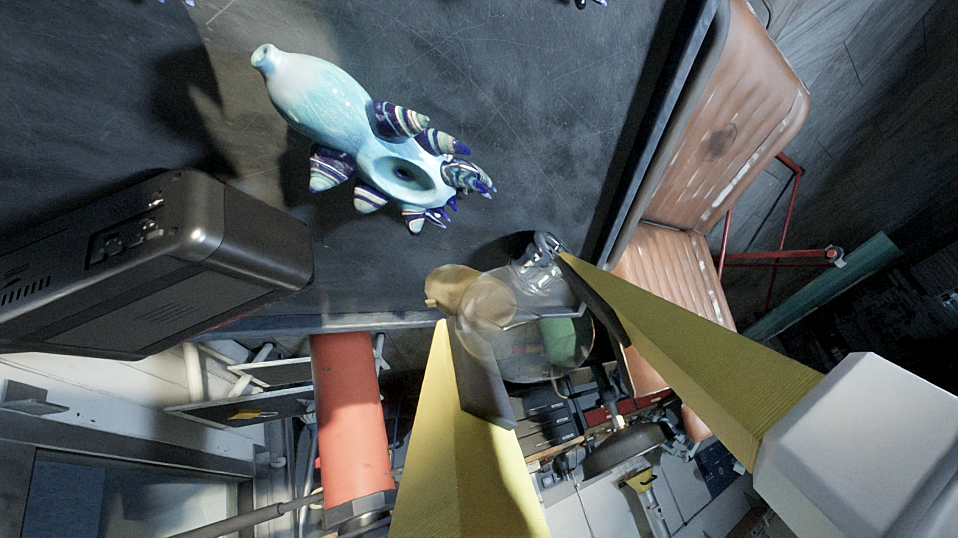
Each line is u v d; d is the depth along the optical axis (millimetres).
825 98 1237
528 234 296
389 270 264
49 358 549
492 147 211
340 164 157
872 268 1157
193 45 126
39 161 135
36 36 111
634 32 188
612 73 203
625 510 2615
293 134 163
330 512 466
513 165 229
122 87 128
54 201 148
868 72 1212
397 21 144
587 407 2893
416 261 268
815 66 1080
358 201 177
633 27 185
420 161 172
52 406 515
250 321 245
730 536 3035
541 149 227
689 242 976
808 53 1022
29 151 132
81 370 591
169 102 136
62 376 561
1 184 136
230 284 161
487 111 191
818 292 1178
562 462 2282
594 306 54
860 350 7240
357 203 178
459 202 237
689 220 938
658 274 834
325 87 134
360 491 492
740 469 2181
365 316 294
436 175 183
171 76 131
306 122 137
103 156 142
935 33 1183
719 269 1372
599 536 2388
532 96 195
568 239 326
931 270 5914
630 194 287
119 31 117
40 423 517
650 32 191
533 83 189
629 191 283
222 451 868
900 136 1750
